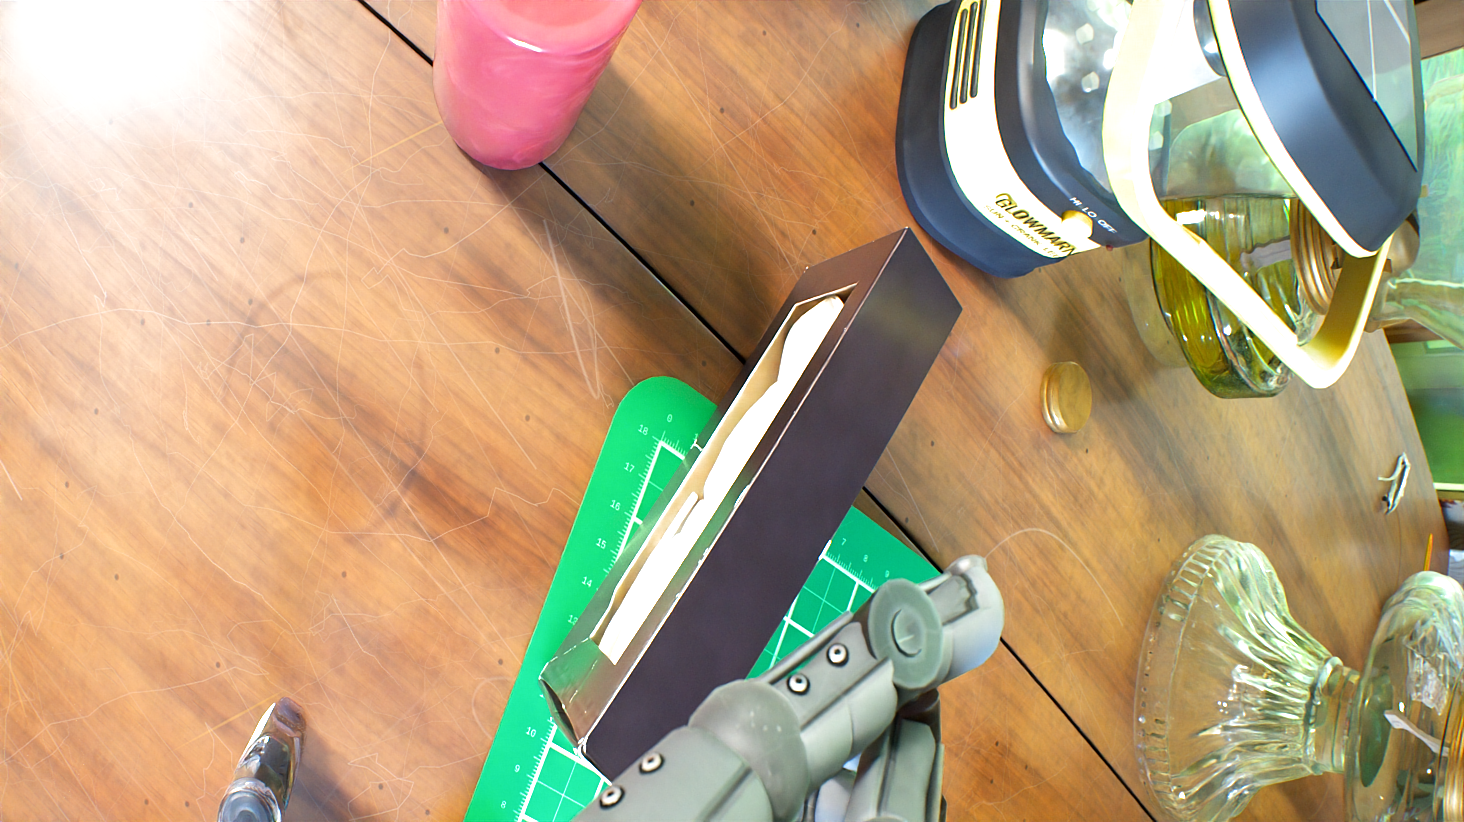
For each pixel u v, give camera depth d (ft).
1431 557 1.674
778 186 1.185
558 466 1.130
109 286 1.007
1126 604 1.338
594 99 1.130
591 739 0.853
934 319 0.923
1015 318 1.272
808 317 1.088
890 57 1.220
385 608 1.089
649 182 1.147
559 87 0.840
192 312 1.031
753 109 1.176
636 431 1.140
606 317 1.139
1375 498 1.563
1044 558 1.293
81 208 0.995
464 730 1.112
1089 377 1.308
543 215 1.120
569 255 1.128
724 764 0.359
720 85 1.165
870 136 1.214
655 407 1.145
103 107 0.997
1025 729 1.293
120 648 1.018
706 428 1.140
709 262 1.166
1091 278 1.308
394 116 1.079
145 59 1.007
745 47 1.172
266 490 1.056
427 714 1.102
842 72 1.203
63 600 1.000
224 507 1.045
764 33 1.178
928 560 1.264
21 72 0.967
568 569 1.126
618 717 0.858
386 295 1.082
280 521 1.060
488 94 0.880
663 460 1.148
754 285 1.179
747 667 0.885
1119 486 1.328
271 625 1.060
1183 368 1.364
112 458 1.012
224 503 1.045
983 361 1.260
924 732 0.448
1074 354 1.300
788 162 1.187
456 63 0.877
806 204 1.194
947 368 1.245
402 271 1.085
